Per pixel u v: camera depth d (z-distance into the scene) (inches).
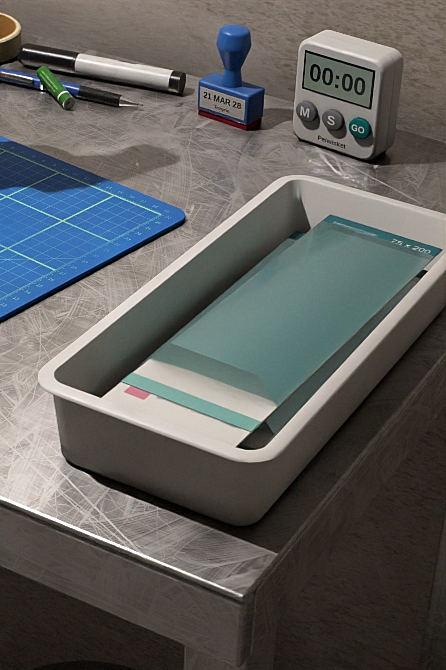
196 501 28.64
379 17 44.37
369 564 54.10
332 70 41.84
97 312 34.98
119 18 48.84
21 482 29.45
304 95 42.76
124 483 29.45
